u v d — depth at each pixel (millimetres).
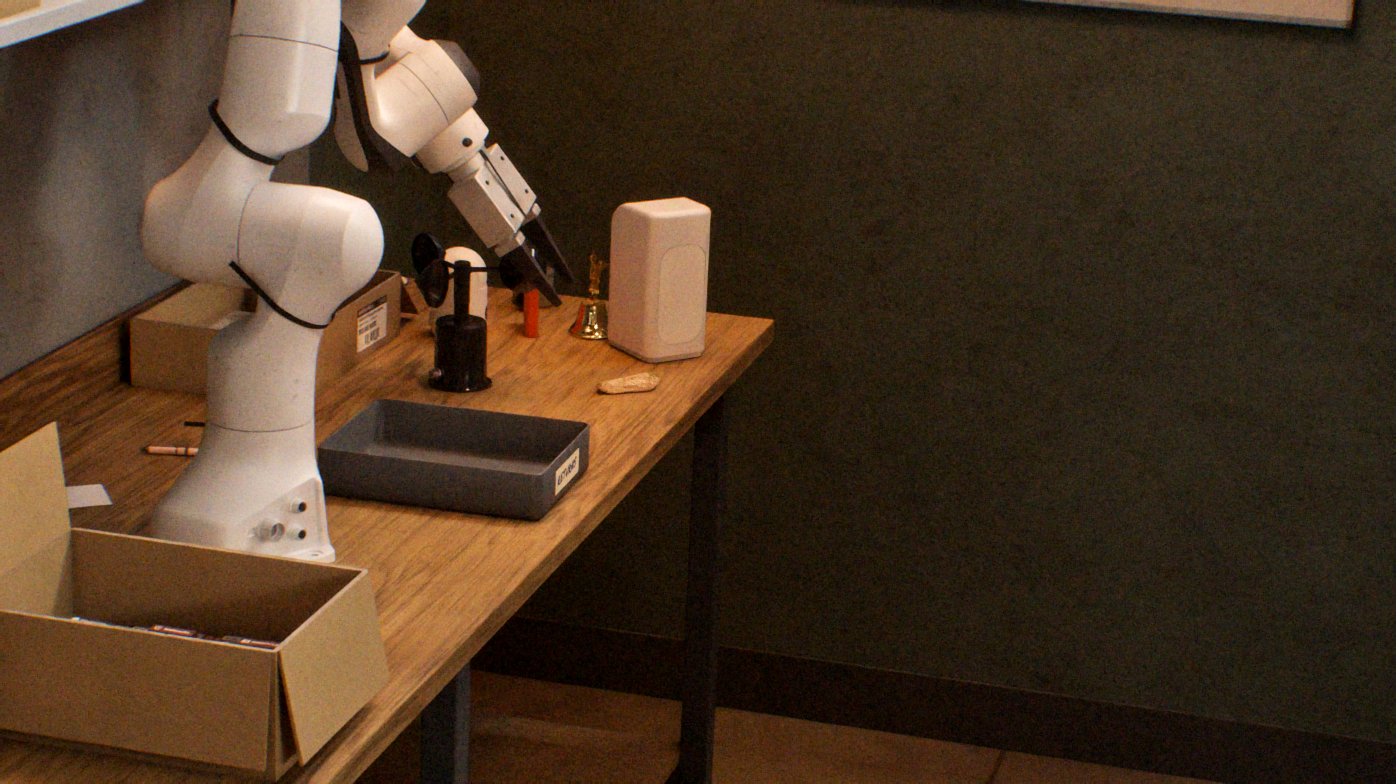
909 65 4397
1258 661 4514
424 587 2913
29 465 2612
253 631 2666
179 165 3641
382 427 3341
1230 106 4283
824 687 4722
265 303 2880
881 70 4411
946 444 4553
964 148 4410
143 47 3501
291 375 2917
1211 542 4480
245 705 2439
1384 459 4370
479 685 4826
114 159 3462
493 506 3118
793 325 4566
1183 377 4418
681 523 4715
